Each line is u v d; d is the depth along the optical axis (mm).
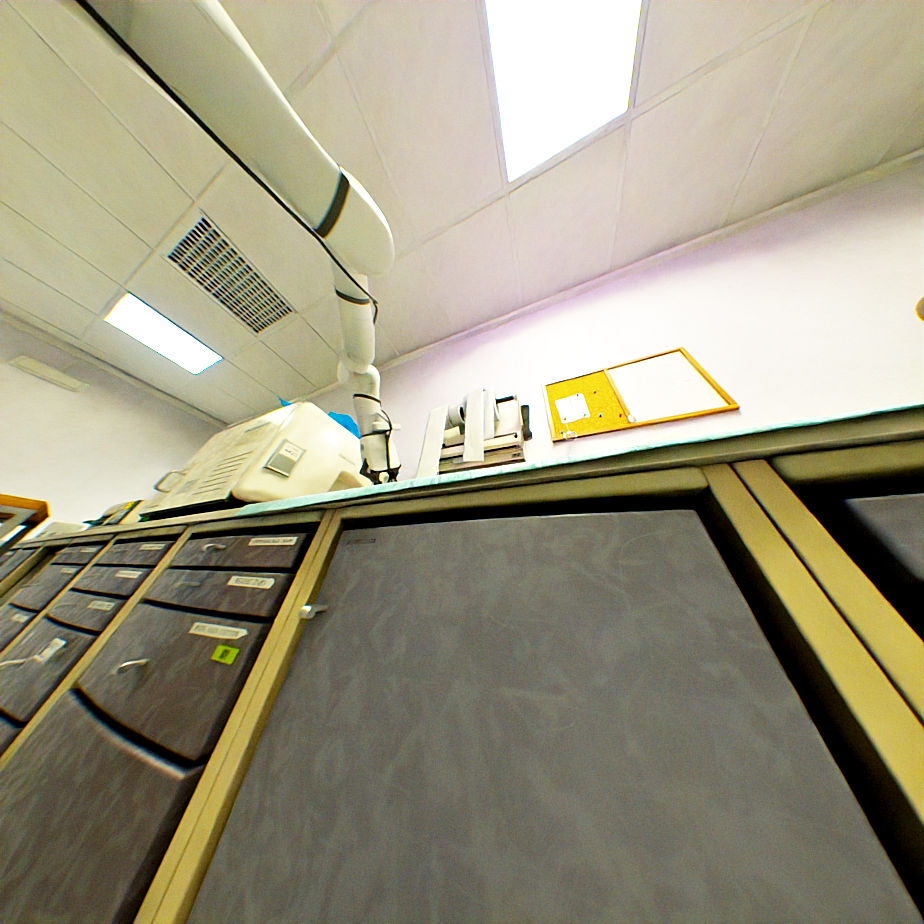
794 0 745
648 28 792
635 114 937
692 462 183
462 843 118
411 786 137
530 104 920
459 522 228
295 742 177
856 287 752
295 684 205
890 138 953
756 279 938
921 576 116
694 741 111
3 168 1142
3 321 1770
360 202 277
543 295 1514
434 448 832
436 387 1459
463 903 108
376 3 781
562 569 172
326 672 198
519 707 138
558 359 1141
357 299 407
